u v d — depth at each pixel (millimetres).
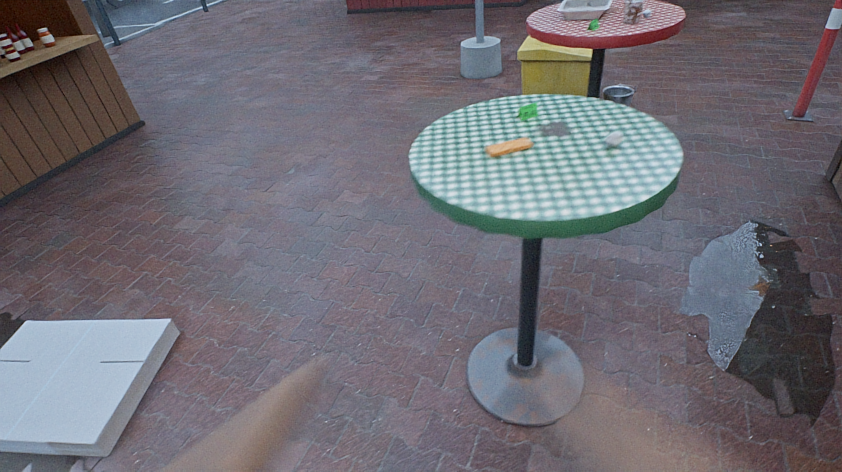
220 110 4900
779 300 1993
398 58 5490
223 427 103
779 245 2253
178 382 2087
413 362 2005
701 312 2004
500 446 1662
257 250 2810
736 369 1765
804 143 2936
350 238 2779
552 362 1876
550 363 1872
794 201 2499
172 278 2706
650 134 1204
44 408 1934
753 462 1491
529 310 1606
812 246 2216
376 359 2044
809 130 3052
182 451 1810
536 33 2110
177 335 2319
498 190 1090
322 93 4873
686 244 2350
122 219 3340
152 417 1955
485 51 4435
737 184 2688
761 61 4066
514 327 2060
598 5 2209
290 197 3257
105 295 2663
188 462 89
